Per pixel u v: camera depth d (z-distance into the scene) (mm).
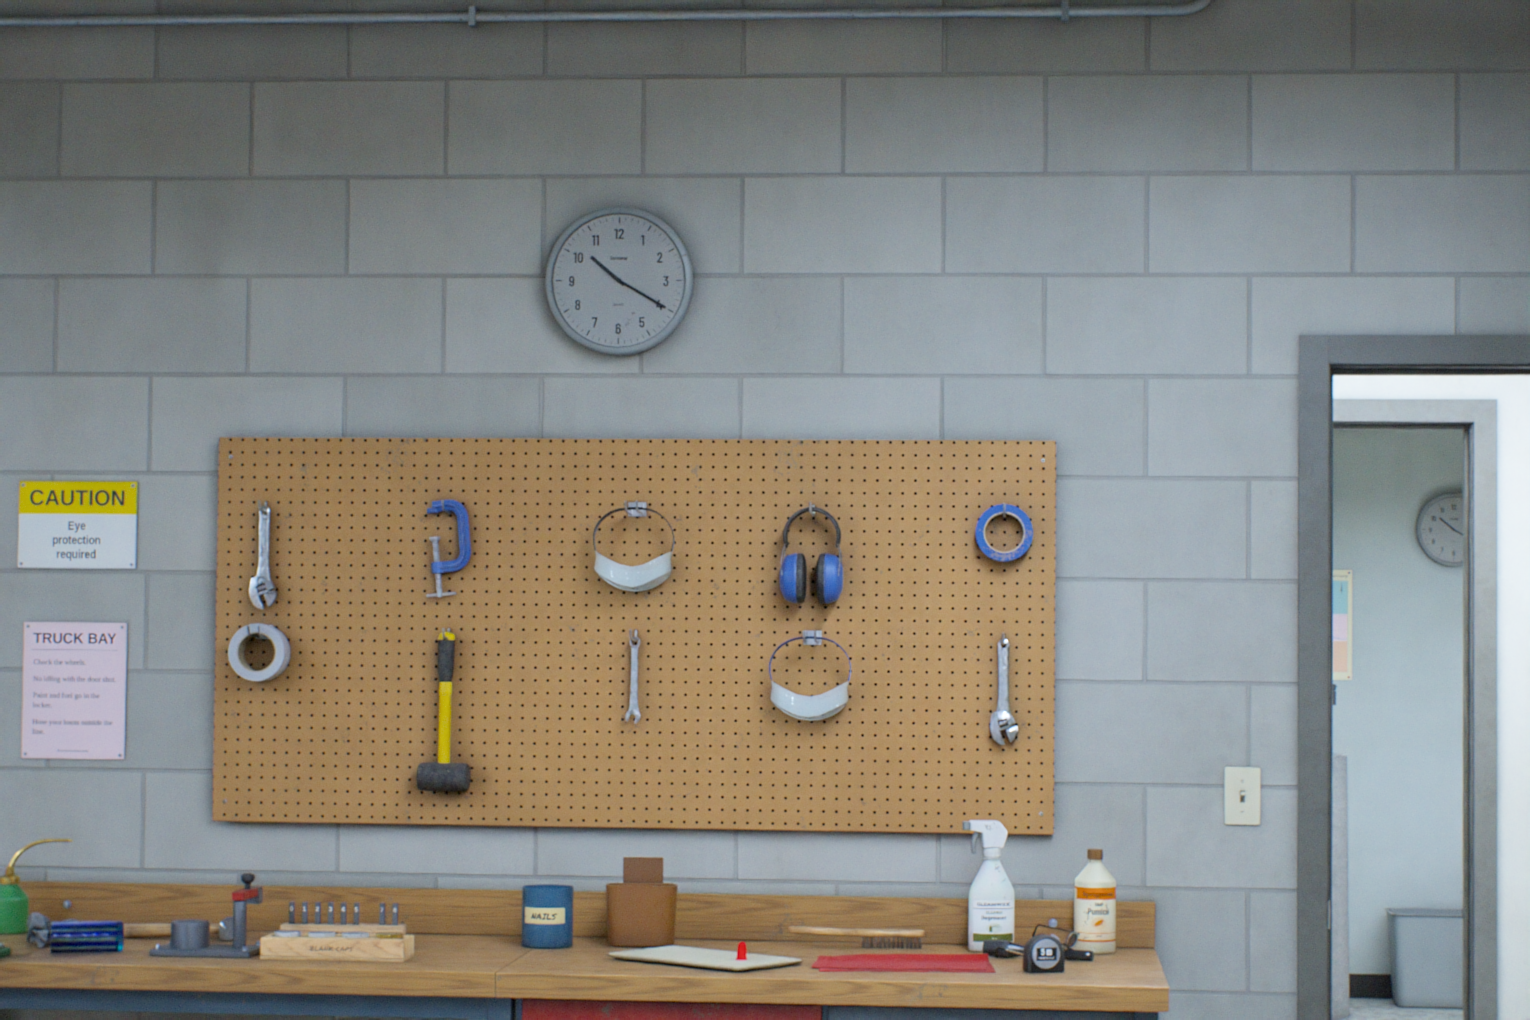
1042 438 5836
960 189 5872
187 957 5434
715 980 5212
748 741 5841
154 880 5965
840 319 5883
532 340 5939
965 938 5788
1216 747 5780
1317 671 5754
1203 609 5793
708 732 5849
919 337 5867
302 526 5942
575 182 5944
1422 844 12146
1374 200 5795
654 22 5943
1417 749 12164
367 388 5966
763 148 5912
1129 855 5787
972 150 5873
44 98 6054
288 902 5915
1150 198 5836
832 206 5894
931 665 5814
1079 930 5645
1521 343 5744
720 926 5833
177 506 5993
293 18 5979
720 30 5930
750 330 5899
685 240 5919
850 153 5895
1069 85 5860
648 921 5668
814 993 5195
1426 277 5780
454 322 5955
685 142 5927
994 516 5790
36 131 6052
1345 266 5795
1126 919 5761
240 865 5950
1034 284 5850
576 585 5886
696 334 5909
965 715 5804
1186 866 5776
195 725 5970
